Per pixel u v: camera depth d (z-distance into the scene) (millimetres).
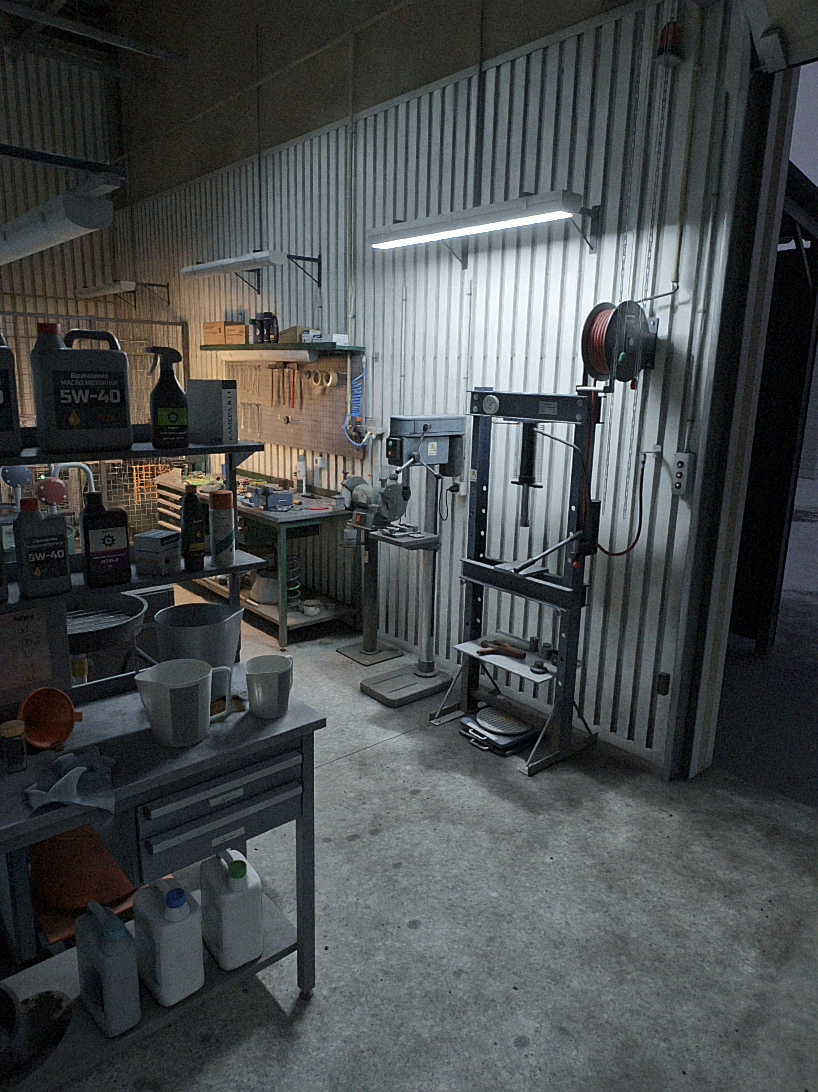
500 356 3931
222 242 6014
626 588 3515
